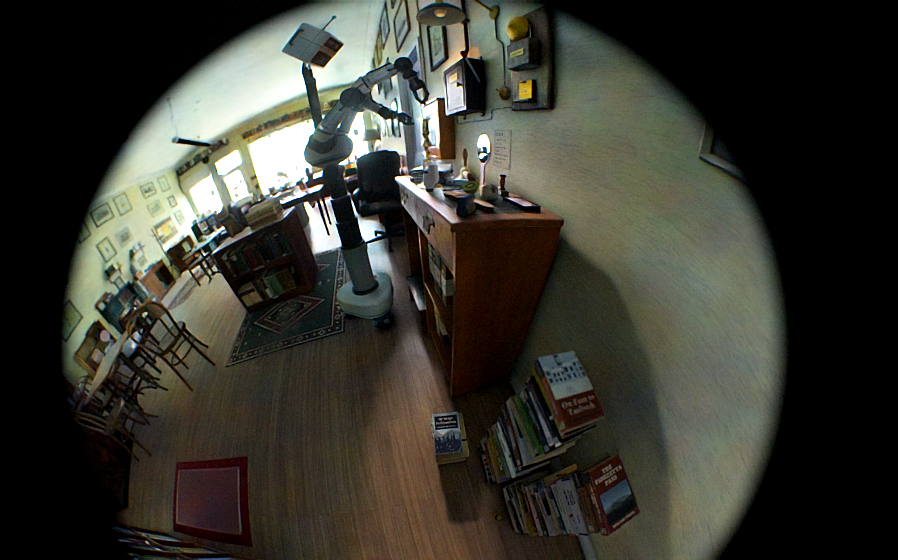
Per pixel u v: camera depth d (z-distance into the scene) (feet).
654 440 1.135
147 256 8.530
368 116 14.168
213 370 4.694
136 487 1.976
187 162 9.208
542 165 1.637
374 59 5.504
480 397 3.837
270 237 4.724
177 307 8.117
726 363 0.520
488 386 3.959
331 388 4.168
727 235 0.354
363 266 4.145
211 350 5.245
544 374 1.445
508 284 2.172
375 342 4.840
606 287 1.508
